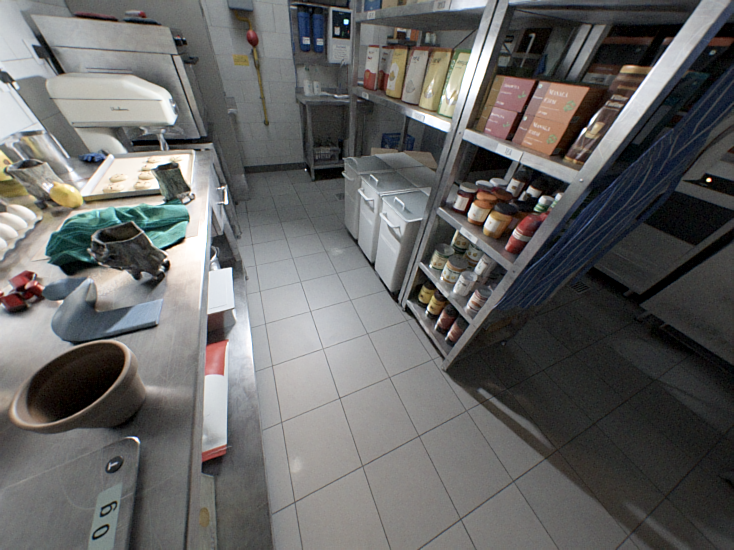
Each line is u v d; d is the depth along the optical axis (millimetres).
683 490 1042
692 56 424
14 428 337
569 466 1078
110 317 467
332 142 3161
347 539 874
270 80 2658
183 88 1462
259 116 2837
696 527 959
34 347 423
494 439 1136
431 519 926
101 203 782
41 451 321
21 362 403
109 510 274
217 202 1075
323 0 2338
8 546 250
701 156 604
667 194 642
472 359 1432
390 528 902
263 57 2513
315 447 1069
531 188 1029
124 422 351
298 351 1397
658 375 1435
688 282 1425
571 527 935
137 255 503
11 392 369
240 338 1218
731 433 1224
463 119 867
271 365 1326
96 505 276
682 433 1209
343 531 888
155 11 1597
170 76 1386
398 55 1224
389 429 1138
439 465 1050
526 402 1270
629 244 1754
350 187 1890
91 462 303
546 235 697
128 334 452
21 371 392
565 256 723
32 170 690
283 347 1409
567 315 1736
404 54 1188
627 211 631
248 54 2456
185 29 1696
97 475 295
